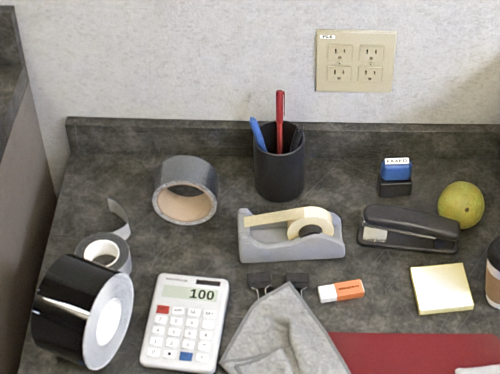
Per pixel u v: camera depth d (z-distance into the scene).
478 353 1.219
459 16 1.365
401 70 1.418
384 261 1.337
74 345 1.070
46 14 1.305
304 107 1.448
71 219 1.337
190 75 1.394
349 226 1.383
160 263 1.293
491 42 1.398
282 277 1.297
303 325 1.228
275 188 1.386
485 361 1.210
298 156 1.367
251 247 1.288
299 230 1.312
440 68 1.421
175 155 1.463
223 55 1.376
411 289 1.301
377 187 1.445
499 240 1.249
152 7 1.314
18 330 1.284
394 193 1.431
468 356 1.215
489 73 1.435
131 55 1.362
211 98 1.424
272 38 1.364
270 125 1.401
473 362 1.208
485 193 1.459
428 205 1.430
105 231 1.327
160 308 1.210
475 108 1.476
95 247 1.277
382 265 1.331
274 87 1.420
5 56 1.320
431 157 1.506
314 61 1.395
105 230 1.328
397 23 1.364
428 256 1.351
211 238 1.339
